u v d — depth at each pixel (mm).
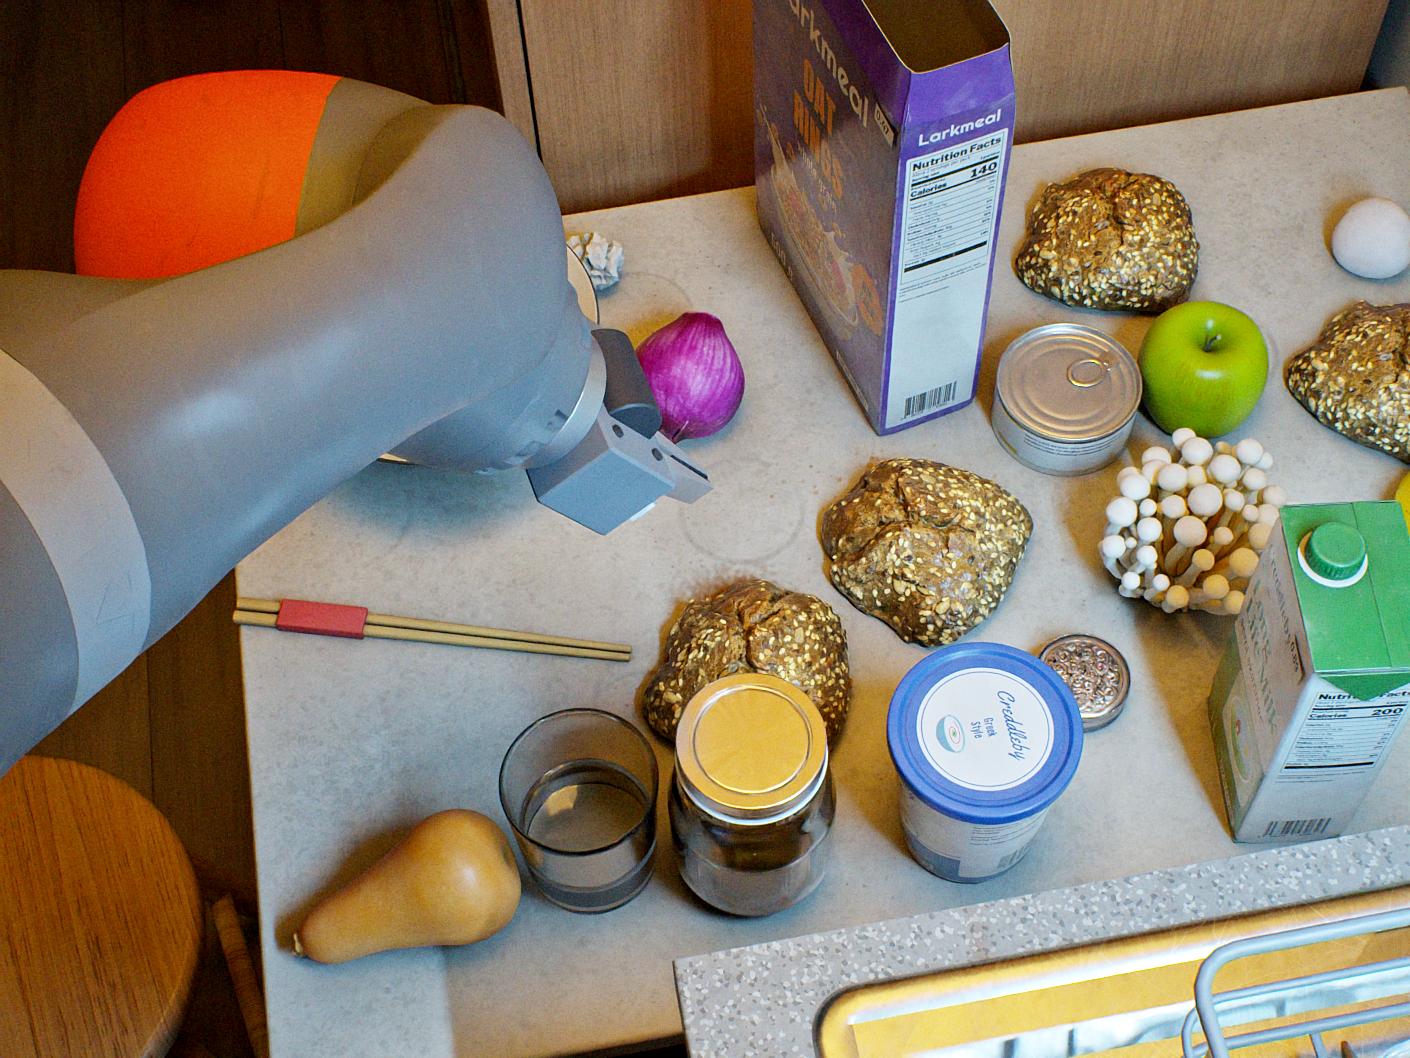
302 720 1129
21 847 1413
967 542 1135
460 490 1206
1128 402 1184
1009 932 876
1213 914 878
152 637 639
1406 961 788
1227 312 1177
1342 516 955
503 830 1092
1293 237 1290
